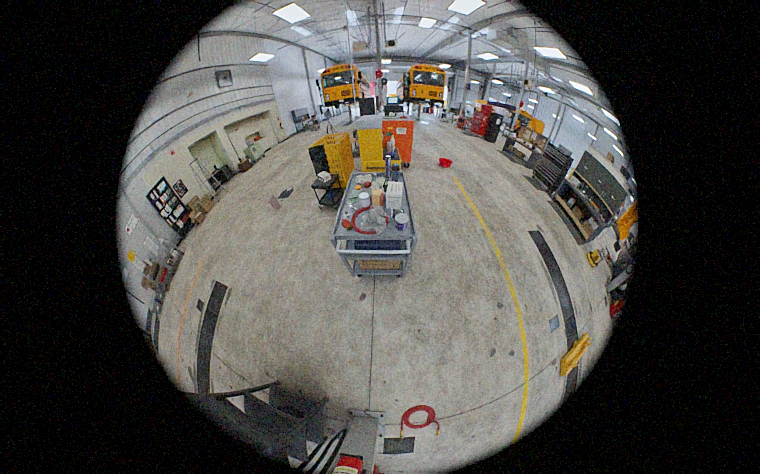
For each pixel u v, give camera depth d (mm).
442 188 2594
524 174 3284
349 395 677
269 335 1005
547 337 597
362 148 1684
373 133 1523
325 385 731
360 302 1322
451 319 1124
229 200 3019
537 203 2239
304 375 775
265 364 763
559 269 1120
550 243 1479
